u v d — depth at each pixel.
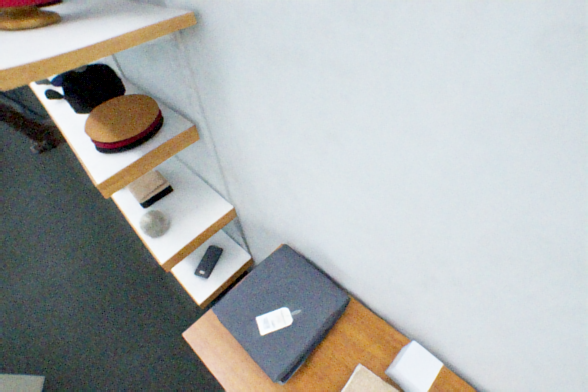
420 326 0.710
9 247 2.091
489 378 0.618
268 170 0.789
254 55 0.530
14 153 3.042
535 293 0.388
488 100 0.288
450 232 0.448
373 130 0.442
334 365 0.726
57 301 1.760
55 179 2.662
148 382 1.424
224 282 1.432
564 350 0.412
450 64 0.295
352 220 0.641
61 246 2.078
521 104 0.266
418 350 0.639
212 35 0.583
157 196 1.219
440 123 0.350
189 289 1.407
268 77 0.543
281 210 0.892
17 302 1.765
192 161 1.293
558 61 0.227
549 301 0.378
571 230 0.301
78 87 0.906
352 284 0.853
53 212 2.341
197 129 0.996
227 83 0.663
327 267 0.910
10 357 1.534
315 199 0.702
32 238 2.145
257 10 0.449
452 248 0.465
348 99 0.439
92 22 0.566
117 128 0.820
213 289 1.406
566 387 0.458
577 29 0.209
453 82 0.305
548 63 0.232
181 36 0.679
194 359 1.509
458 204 0.404
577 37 0.212
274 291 0.743
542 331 0.420
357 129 0.465
